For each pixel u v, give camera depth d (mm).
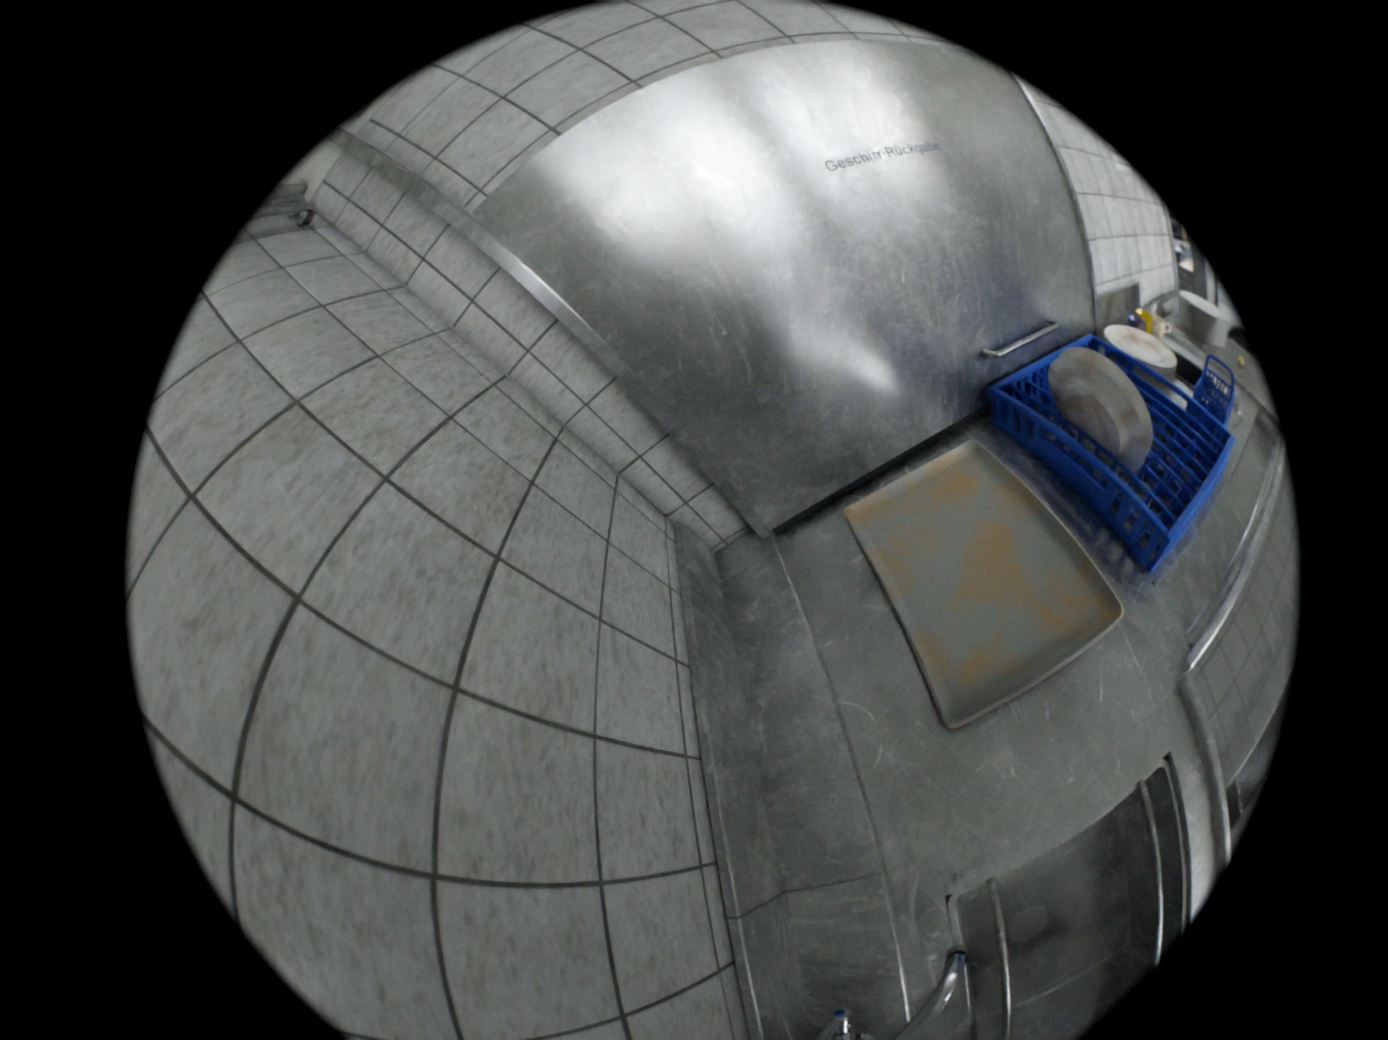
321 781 80
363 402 194
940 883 261
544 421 504
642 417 576
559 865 194
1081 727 243
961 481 521
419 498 245
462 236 238
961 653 400
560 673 317
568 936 149
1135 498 219
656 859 273
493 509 333
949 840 293
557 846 205
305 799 62
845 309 417
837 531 690
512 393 451
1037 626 336
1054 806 218
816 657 556
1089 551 325
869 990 185
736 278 375
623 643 429
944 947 188
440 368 314
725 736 475
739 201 275
